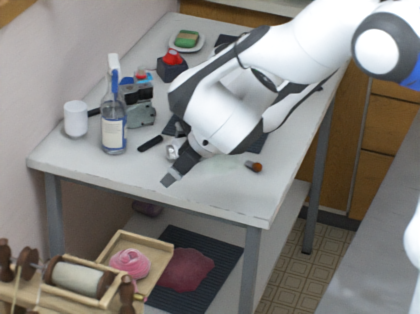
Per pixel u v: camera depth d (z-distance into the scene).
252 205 1.935
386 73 1.275
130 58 2.479
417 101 2.695
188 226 2.653
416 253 1.331
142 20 2.574
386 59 1.259
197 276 2.446
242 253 2.554
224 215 1.928
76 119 2.070
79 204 2.437
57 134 2.133
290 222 2.694
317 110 2.292
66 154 2.063
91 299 1.701
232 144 1.568
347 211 3.027
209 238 2.601
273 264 2.526
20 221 2.101
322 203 3.045
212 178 2.013
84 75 2.267
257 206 1.933
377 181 2.897
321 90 2.382
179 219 2.679
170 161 2.061
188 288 2.406
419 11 1.302
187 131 1.984
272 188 1.993
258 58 1.452
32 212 2.155
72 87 2.213
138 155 2.075
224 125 1.557
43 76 2.042
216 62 1.500
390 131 2.783
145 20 2.597
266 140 2.159
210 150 1.693
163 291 2.398
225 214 1.926
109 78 1.984
